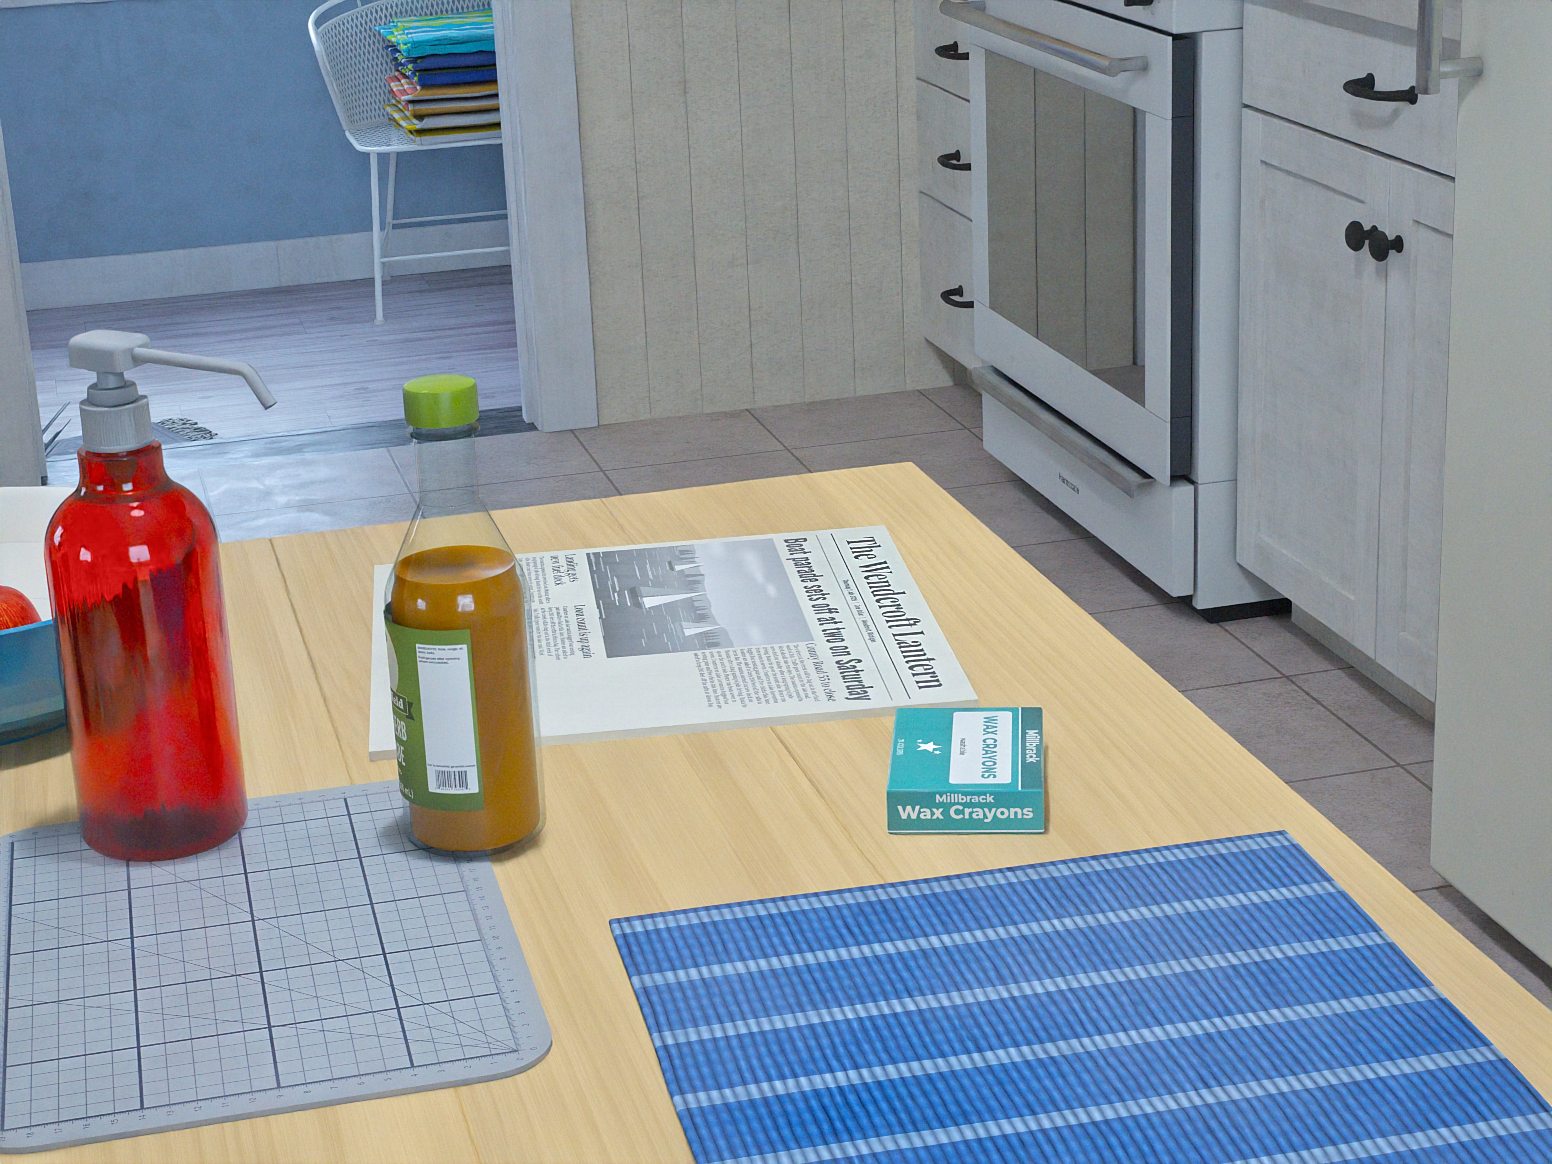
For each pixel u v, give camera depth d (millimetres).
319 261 7571
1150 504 3665
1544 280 2483
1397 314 3104
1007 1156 984
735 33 4575
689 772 1332
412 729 1222
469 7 7453
